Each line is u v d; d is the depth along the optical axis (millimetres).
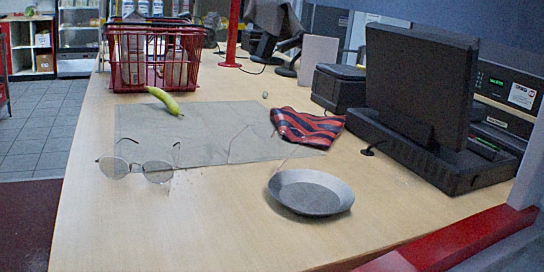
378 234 465
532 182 450
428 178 630
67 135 2760
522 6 299
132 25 985
